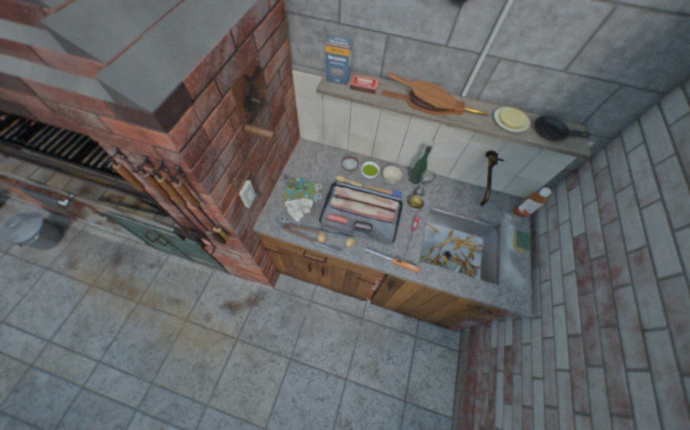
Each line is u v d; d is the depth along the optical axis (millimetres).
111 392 1816
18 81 734
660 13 816
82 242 2300
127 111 694
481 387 1590
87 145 1399
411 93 1153
